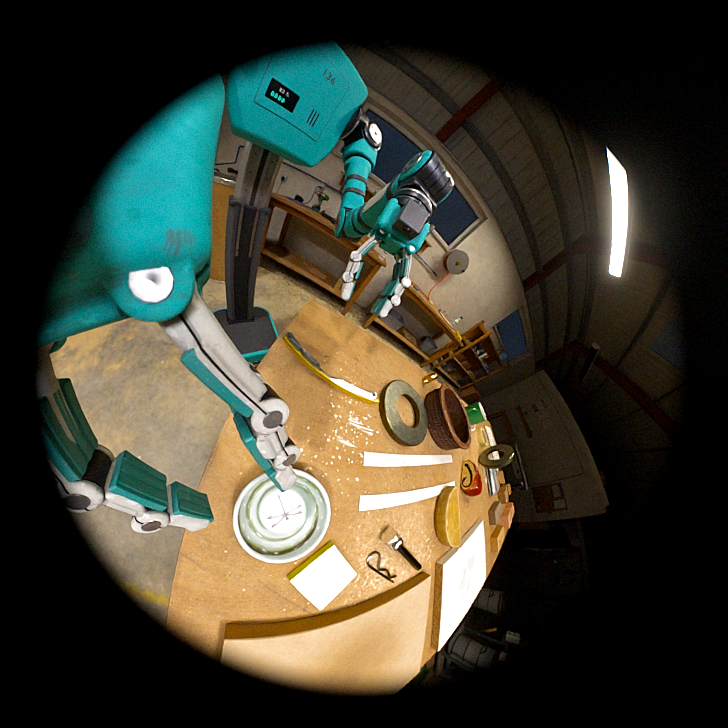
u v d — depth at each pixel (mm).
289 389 177
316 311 287
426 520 181
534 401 2774
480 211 972
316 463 150
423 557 133
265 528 77
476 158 545
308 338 239
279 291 1368
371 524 137
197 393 564
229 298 542
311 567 71
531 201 644
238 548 56
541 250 1039
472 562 145
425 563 126
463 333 2417
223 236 633
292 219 1271
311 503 114
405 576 102
